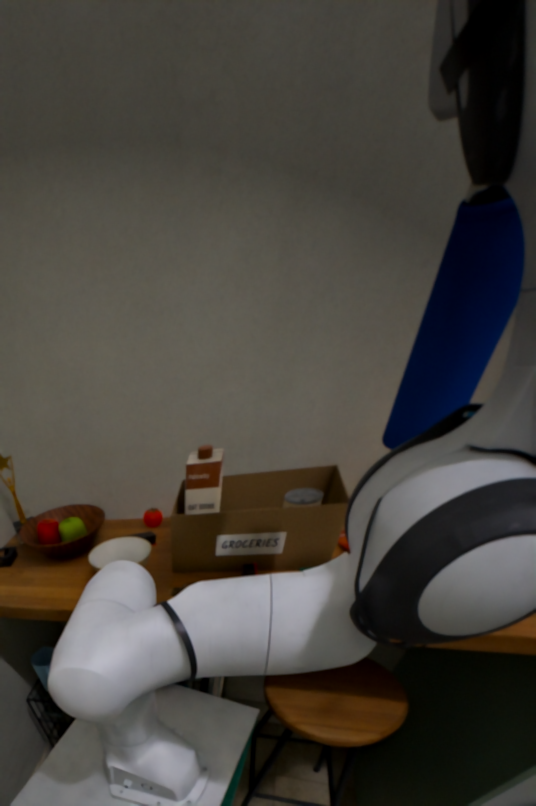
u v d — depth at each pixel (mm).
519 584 200
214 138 535
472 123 159
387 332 628
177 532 734
